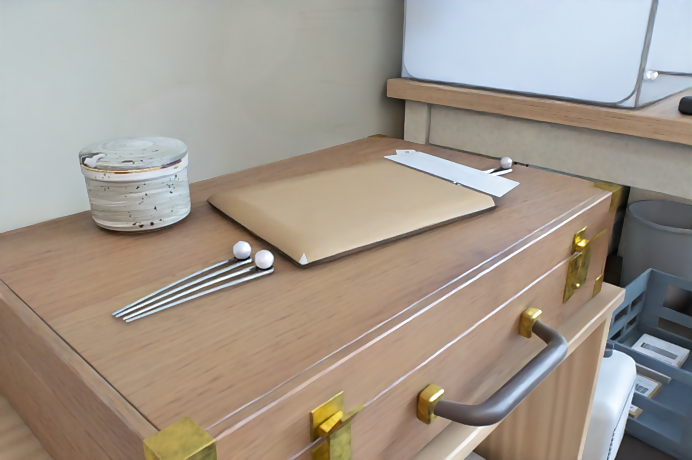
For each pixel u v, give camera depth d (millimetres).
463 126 880
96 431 321
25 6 544
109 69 617
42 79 572
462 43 827
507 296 474
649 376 1396
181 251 462
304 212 503
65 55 581
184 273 427
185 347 340
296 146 845
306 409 316
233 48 722
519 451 828
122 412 288
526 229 506
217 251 463
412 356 386
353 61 883
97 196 479
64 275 424
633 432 1228
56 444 401
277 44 770
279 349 338
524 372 432
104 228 494
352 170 618
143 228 487
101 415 306
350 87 894
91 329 357
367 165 636
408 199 534
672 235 1608
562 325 603
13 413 477
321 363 326
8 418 471
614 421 996
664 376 1370
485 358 475
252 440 290
